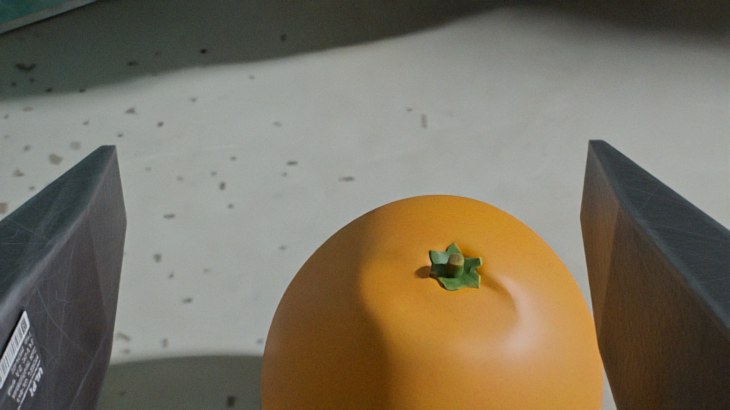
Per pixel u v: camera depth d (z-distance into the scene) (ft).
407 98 0.793
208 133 0.779
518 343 0.492
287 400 0.512
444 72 0.808
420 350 0.478
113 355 0.674
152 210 0.740
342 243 0.531
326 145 0.769
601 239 0.390
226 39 0.835
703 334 0.310
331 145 0.769
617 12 0.840
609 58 0.811
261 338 0.678
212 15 0.851
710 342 0.306
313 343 0.503
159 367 0.668
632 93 0.790
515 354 0.490
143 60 0.824
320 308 0.509
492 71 0.807
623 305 0.369
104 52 0.830
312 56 0.821
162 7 0.858
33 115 0.794
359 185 0.747
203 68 0.817
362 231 0.529
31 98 0.804
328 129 0.778
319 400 0.495
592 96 0.789
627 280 0.363
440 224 0.517
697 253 0.332
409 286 0.497
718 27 0.827
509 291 0.501
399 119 0.782
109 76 0.815
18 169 0.765
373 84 0.803
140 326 0.686
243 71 0.814
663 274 0.334
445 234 0.512
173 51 0.829
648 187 0.372
